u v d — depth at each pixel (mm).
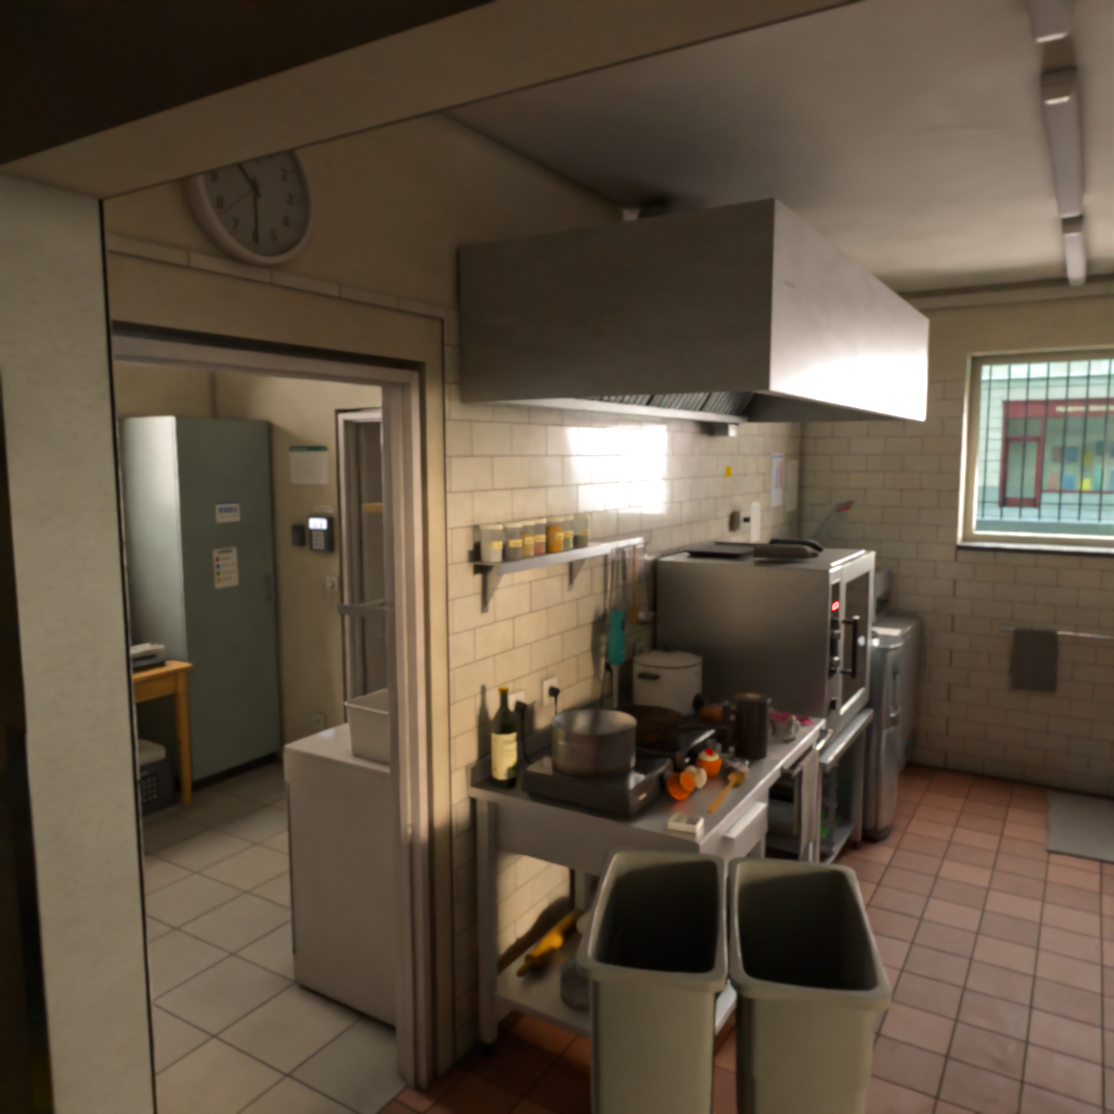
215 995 2940
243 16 688
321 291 1981
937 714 5024
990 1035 2730
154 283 1641
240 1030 2761
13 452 943
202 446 4568
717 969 1588
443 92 711
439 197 2321
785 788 3438
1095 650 4582
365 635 4875
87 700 1029
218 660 4730
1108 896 3583
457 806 2535
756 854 2731
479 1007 2632
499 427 2601
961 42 1911
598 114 2312
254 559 4895
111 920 1072
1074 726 4668
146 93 759
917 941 3255
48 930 1006
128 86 770
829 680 3293
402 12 608
